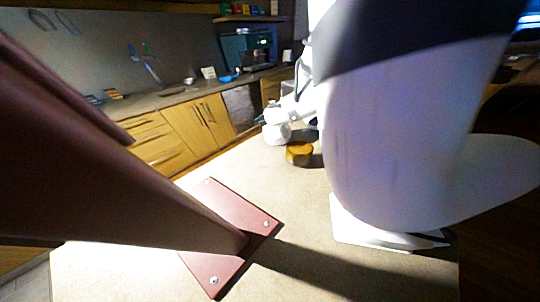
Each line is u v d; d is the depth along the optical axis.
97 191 0.055
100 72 1.204
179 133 1.341
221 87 1.384
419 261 0.251
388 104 0.060
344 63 0.064
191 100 1.264
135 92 1.426
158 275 0.262
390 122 0.062
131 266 0.275
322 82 0.085
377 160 0.074
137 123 1.069
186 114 1.296
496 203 0.095
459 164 0.097
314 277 0.244
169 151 1.362
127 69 1.306
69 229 0.055
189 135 1.425
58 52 1.022
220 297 0.233
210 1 1.486
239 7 1.567
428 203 0.074
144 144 1.177
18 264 0.926
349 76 0.066
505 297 0.739
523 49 2.354
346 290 0.229
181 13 1.370
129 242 0.078
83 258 0.292
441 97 0.051
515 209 1.074
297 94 0.287
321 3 0.066
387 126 0.064
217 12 1.577
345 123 0.079
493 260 0.856
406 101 0.056
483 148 0.107
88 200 0.054
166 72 1.520
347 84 0.069
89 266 0.280
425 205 0.075
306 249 0.277
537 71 1.689
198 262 0.264
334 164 0.103
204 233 0.133
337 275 0.244
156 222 0.084
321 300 0.223
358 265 0.253
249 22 1.827
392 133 0.064
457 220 0.091
